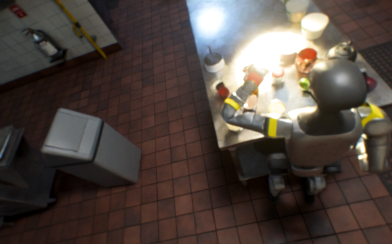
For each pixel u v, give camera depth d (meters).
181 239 1.606
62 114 1.455
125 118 2.433
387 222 1.330
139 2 3.868
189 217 1.673
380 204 1.386
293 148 0.696
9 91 3.488
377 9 2.244
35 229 2.005
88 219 1.904
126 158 1.842
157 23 3.318
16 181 1.675
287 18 1.224
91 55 3.213
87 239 1.810
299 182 1.587
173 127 2.177
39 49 3.018
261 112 0.959
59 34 2.878
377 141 0.625
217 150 1.907
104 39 3.036
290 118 0.670
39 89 3.265
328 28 1.108
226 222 1.582
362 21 2.216
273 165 1.014
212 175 1.799
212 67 1.141
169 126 2.198
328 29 1.105
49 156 1.355
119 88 2.744
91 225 1.866
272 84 1.022
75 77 3.162
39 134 2.707
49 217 2.027
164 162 1.993
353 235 1.342
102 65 3.131
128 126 2.356
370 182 1.463
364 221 1.363
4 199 1.628
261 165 1.451
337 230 1.377
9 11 2.553
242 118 0.750
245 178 1.436
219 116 1.010
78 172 1.636
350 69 0.472
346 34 2.190
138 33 3.319
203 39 1.348
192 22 1.481
